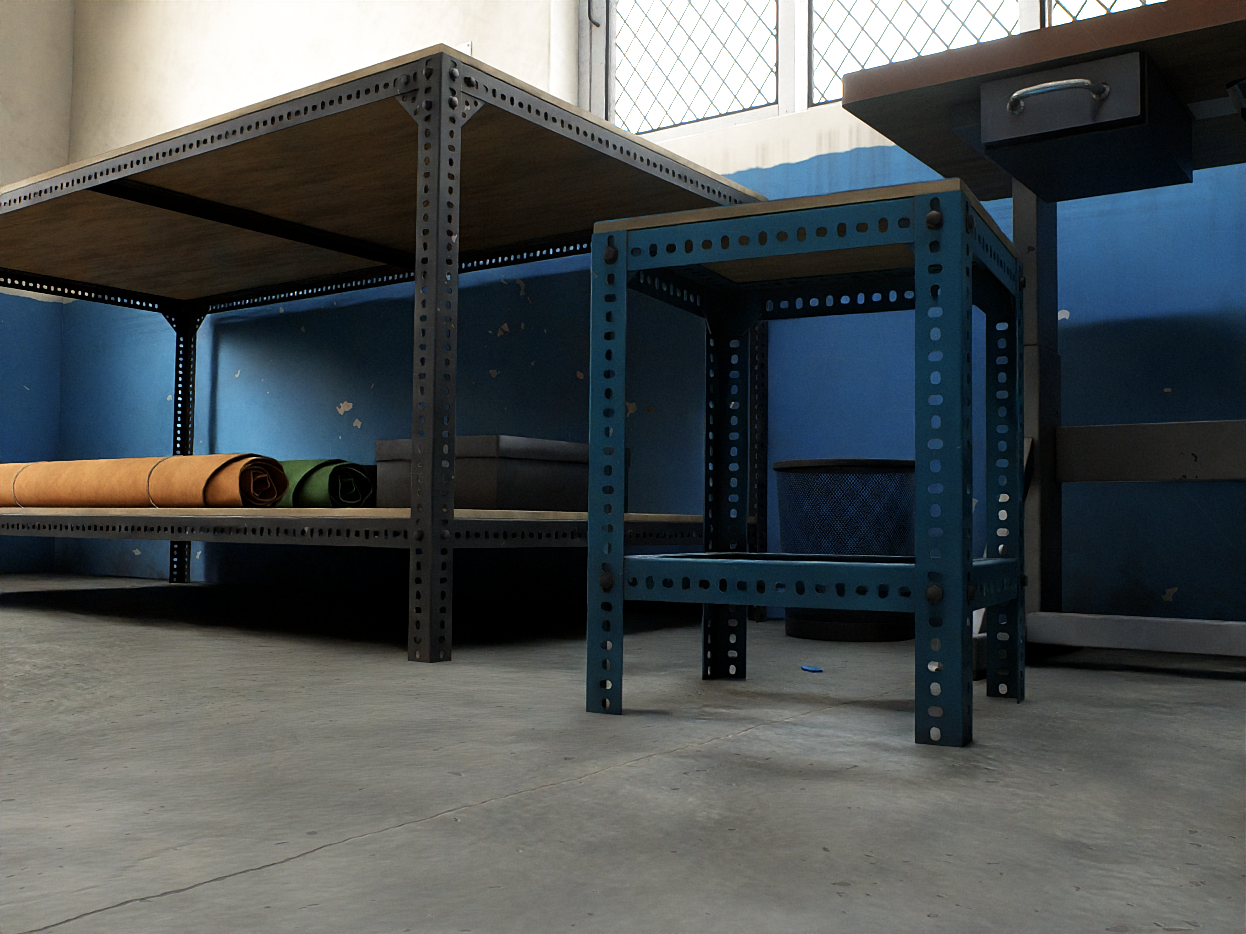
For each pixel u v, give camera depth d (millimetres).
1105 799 787
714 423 1422
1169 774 868
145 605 2461
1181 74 1375
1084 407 1967
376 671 1426
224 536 1787
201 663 1481
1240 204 1839
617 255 1144
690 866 625
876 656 1654
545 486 1924
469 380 2798
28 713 1082
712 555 1312
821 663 1563
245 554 3272
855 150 2234
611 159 2010
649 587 1257
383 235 2561
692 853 650
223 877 594
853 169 2235
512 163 2038
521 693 1257
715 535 1421
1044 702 1228
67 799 753
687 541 2026
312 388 3133
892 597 1006
